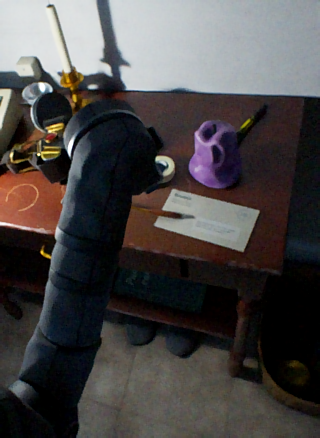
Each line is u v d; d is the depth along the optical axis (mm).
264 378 1195
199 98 950
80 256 453
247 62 873
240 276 786
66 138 451
